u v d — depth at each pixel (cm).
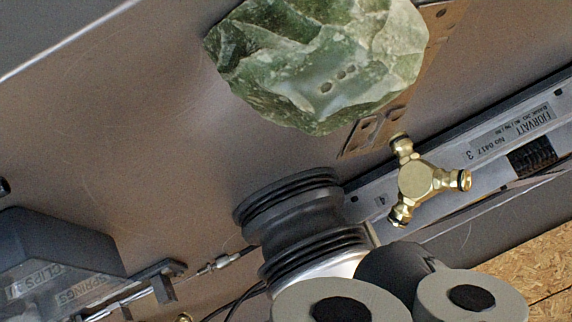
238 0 38.0
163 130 47.2
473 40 54.6
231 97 47.0
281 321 13.4
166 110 45.1
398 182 65.2
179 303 87.4
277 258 62.9
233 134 52.0
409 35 37.1
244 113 49.8
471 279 20.4
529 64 63.9
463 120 70.1
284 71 37.2
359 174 71.8
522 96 68.2
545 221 110.7
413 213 81.1
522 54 61.2
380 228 81.9
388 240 81.4
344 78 37.2
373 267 21.3
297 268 62.0
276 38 36.8
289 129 55.3
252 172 59.9
